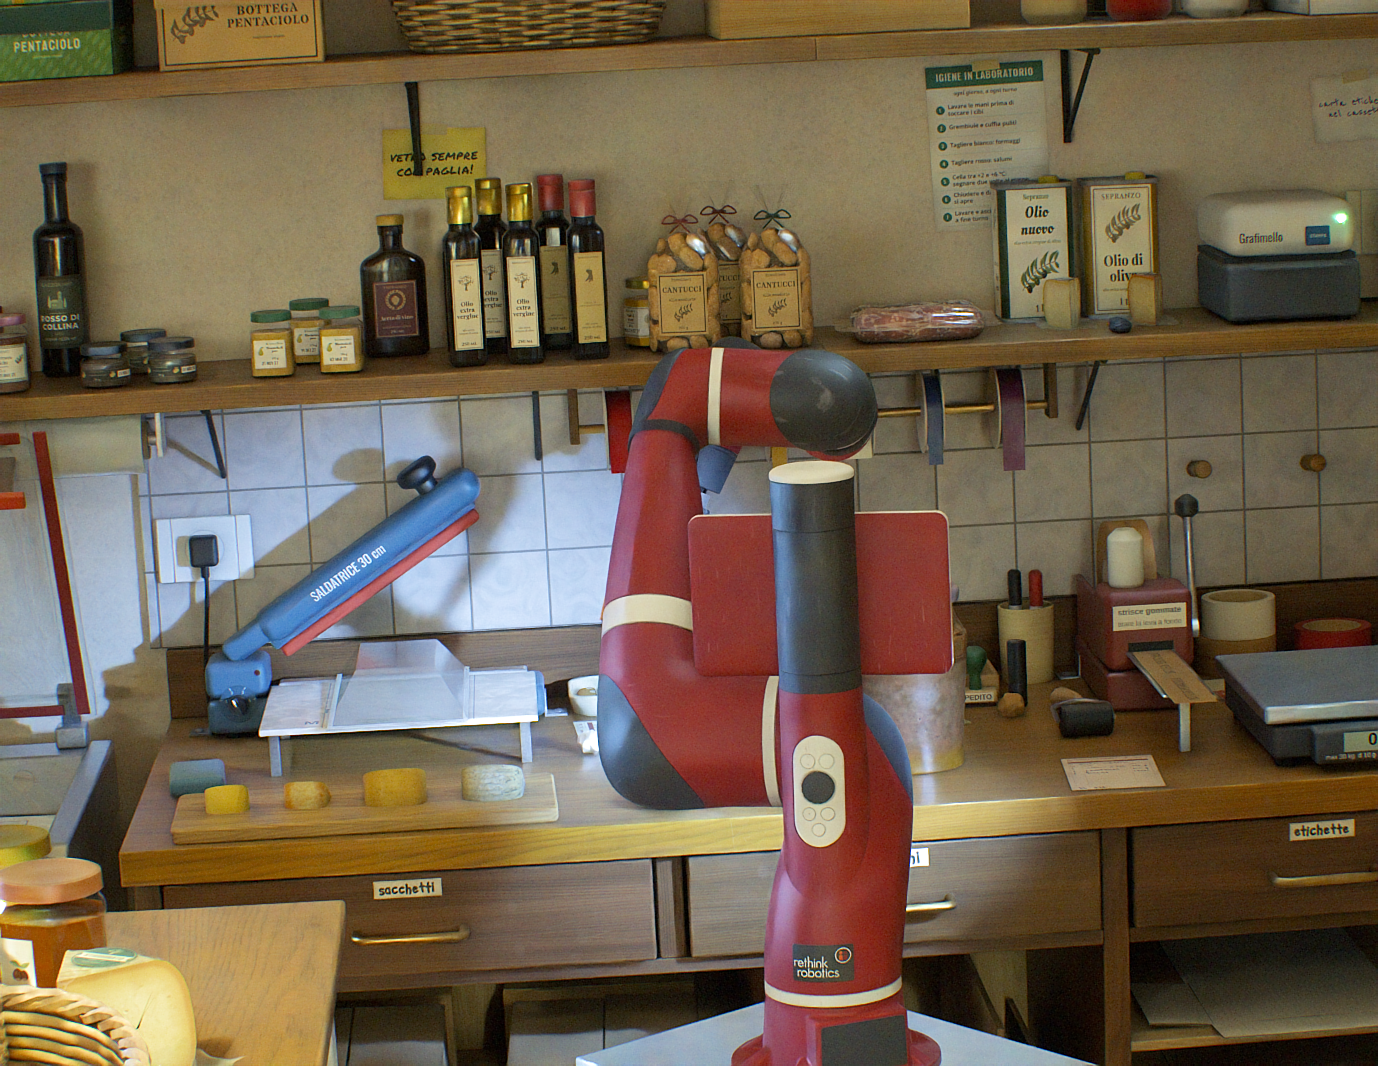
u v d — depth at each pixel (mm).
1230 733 4223
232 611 4570
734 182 4525
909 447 4583
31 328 4506
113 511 4552
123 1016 1693
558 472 4563
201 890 3945
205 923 2172
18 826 2099
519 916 3970
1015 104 4525
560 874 3964
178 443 4530
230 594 4566
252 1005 2001
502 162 4504
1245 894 4013
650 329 4347
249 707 4444
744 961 4014
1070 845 3991
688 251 4319
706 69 4498
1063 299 4402
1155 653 4329
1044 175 4506
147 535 4547
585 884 3968
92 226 4489
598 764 4231
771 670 3531
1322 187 4567
